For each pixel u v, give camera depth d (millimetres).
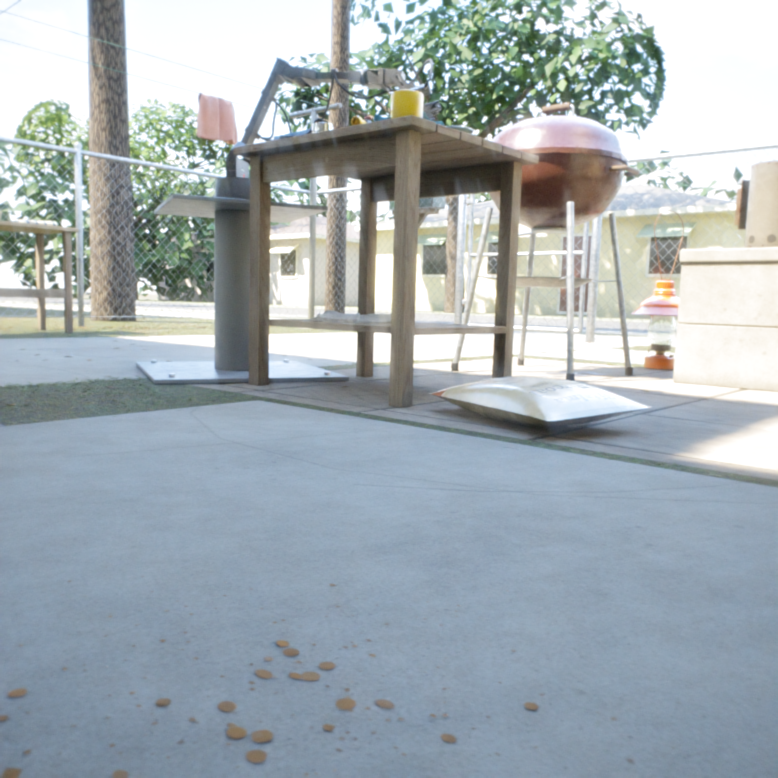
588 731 411
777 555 719
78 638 504
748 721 426
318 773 368
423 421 1473
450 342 4481
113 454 1084
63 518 770
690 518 838
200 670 466
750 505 902
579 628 543
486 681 462
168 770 367
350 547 706
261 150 1866
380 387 2036
